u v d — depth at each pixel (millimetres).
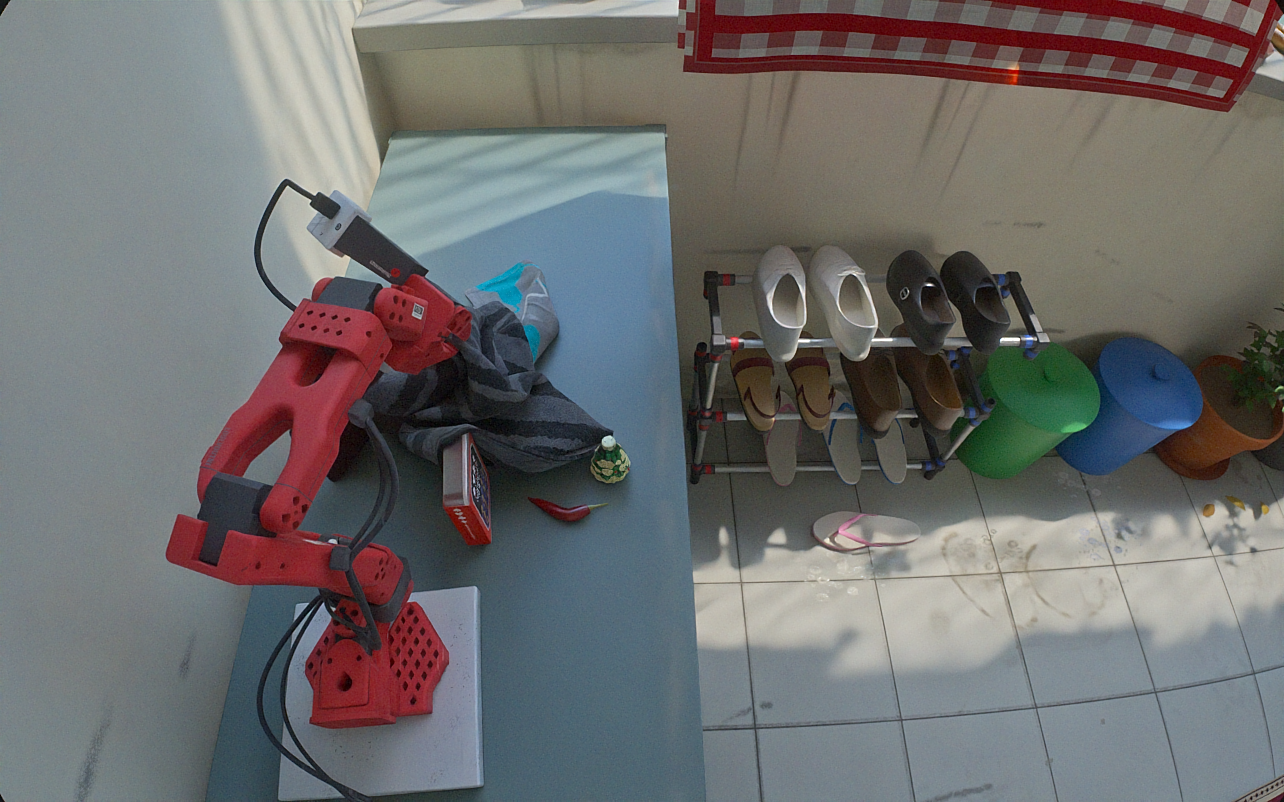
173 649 467
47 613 347
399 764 457
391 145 891
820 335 1457
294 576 332
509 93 943
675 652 522
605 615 538
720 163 1060
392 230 793
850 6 639
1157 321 1422
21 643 323
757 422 1244
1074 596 1382
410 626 499
